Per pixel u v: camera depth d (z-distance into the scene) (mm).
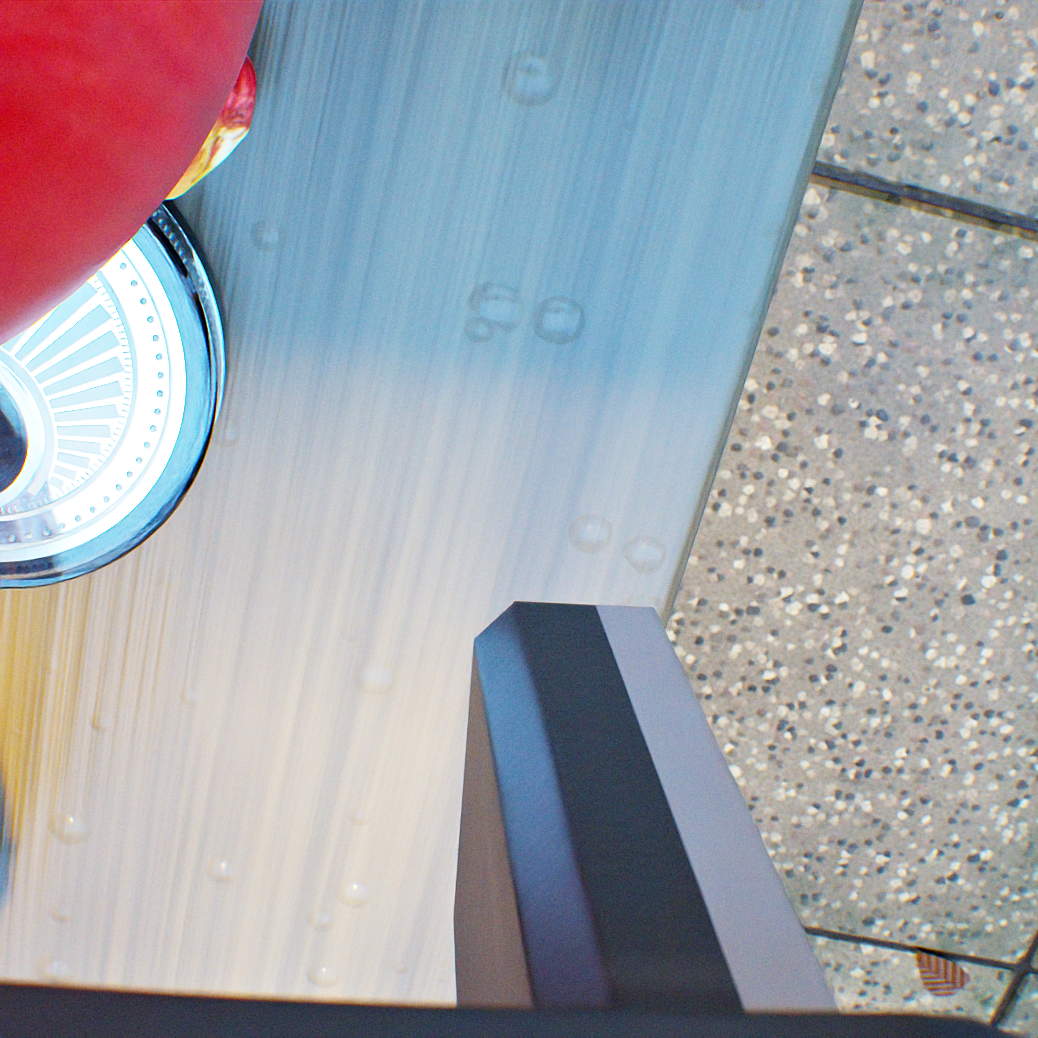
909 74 991
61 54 97
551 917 68
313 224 162
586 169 159
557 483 173
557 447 172
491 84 155
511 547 177
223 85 117
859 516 1124
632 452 172
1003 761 1207
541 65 154
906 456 1103
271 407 171
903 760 1210
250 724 188
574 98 156
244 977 206
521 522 176
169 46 105
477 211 161
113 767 192
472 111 157
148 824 195
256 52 155
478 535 177
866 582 1146
